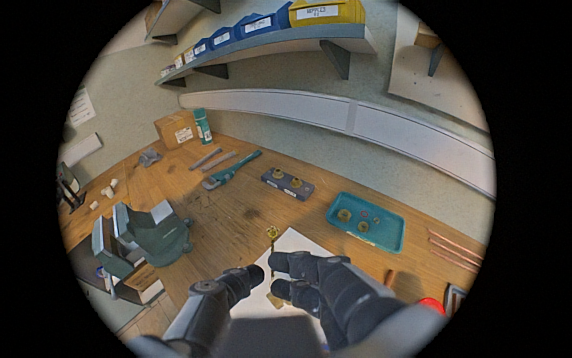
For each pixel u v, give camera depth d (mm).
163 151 796
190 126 806
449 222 318
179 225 333
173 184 543
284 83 473
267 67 469
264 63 465
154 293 800
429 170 315
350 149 464
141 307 688
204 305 63
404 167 368
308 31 180
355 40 174
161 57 715
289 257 125
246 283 120
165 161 695
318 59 356
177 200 474
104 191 461
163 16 360
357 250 321
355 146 446
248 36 265
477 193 223
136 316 697
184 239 345
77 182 553
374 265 286
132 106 727
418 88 224
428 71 187
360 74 315
